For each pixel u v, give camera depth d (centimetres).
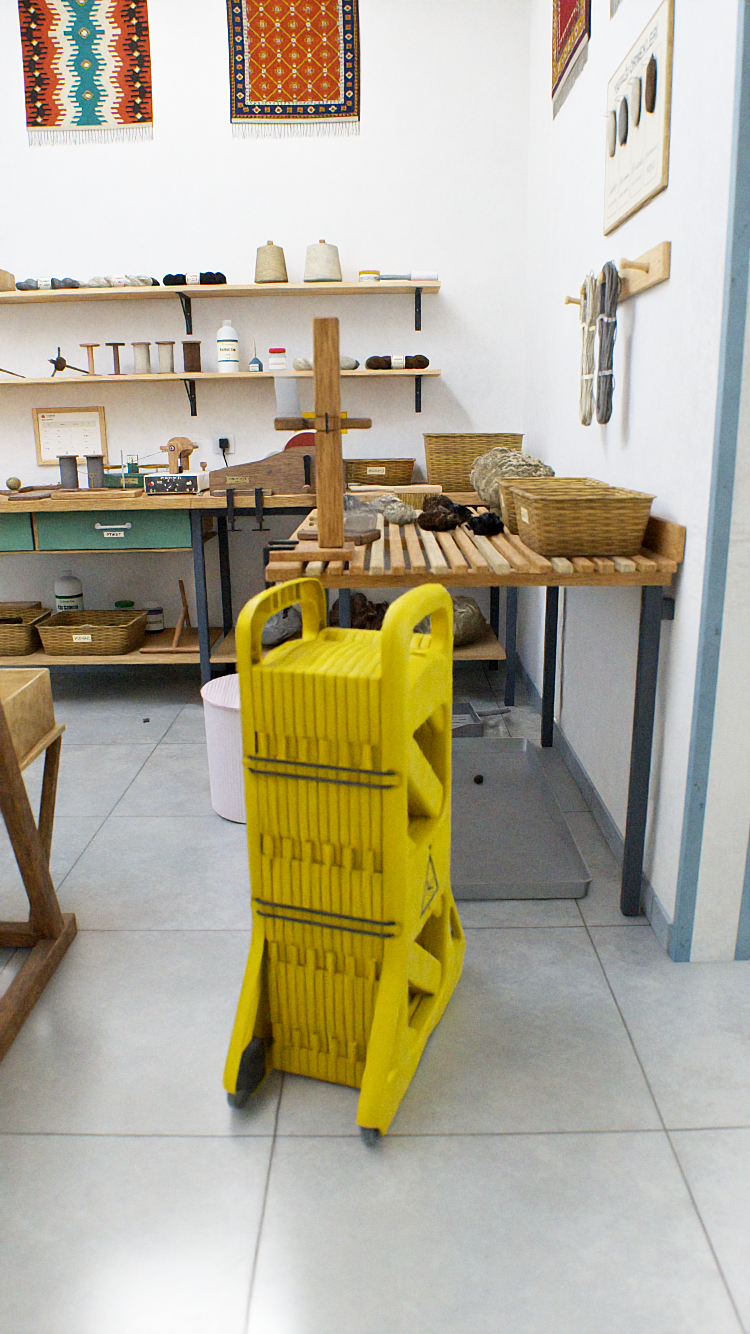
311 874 139.3
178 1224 121.7
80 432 374.5
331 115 342.0
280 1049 150.6
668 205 177.7
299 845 139.3
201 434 376.0
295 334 365.3
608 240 226.4
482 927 195.6
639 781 190.2
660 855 191.2
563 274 284.4
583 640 265.3
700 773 170.3
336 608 357.5
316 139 345.4
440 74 339.0
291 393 180.1
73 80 338.8
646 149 187.0
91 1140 136.7
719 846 174.6
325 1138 137.3
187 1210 124.1
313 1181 129.1
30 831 170.3
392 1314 108.5
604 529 179.0
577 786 270.6
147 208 352.2
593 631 252.2
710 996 170.1
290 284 340.1
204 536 364.5
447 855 159.2
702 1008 166.6
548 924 196.4
